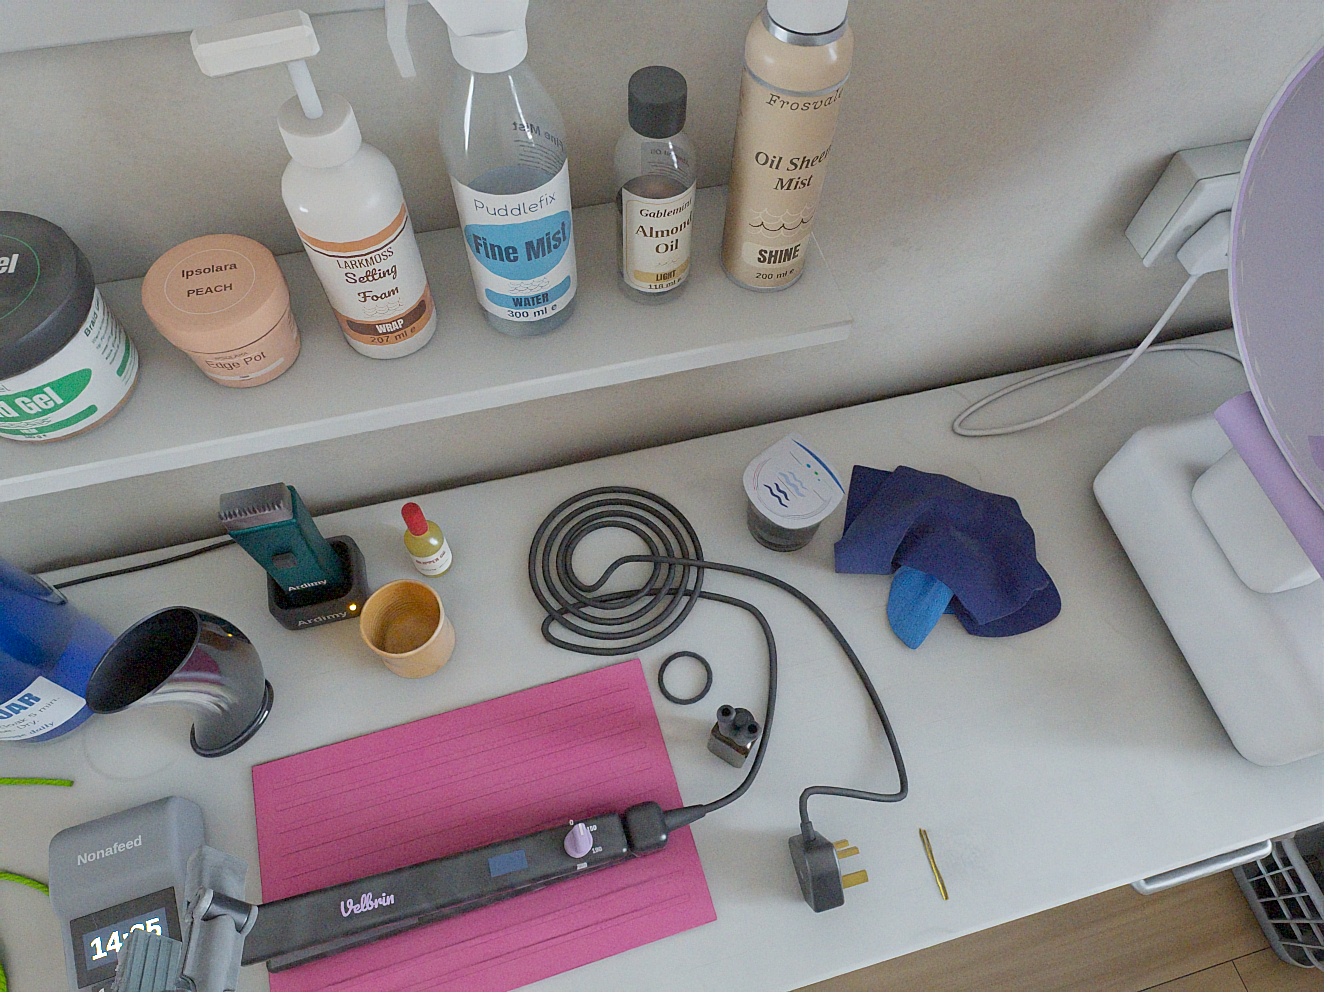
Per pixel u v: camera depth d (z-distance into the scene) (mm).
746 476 721
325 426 481
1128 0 539
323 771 656
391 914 545
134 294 514
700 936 618
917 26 515
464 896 562
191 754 662
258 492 589
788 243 503
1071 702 711
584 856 594
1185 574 690
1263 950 1364
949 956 1341
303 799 646
